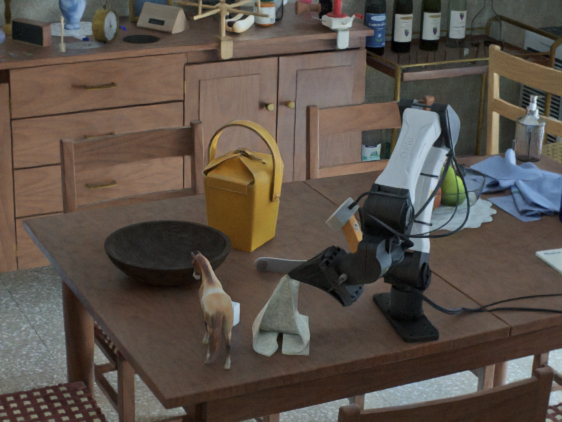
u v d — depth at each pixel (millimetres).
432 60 4696
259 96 4240
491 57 4202
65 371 3813
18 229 4014
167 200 3016
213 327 2197
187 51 4057
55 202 4041
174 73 4074
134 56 3983
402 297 2418
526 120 3326
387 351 2337
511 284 2631
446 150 2407
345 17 4289
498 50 4181
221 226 2752
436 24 4779
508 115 4192
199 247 2671
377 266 2167
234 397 2284
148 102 4068
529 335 2560
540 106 5073
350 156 4482
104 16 3980
